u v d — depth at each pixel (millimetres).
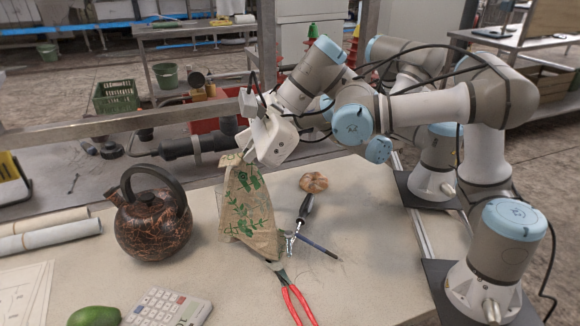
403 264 769
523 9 4827
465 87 483
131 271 762
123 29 7196
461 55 5422
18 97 4394
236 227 774
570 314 1661
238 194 734
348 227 876
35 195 1048
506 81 454
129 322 637
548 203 2397
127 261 787
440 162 879
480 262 590
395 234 852
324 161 1160
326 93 624
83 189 1072
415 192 943
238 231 778
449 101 489
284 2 3697
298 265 770
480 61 525
